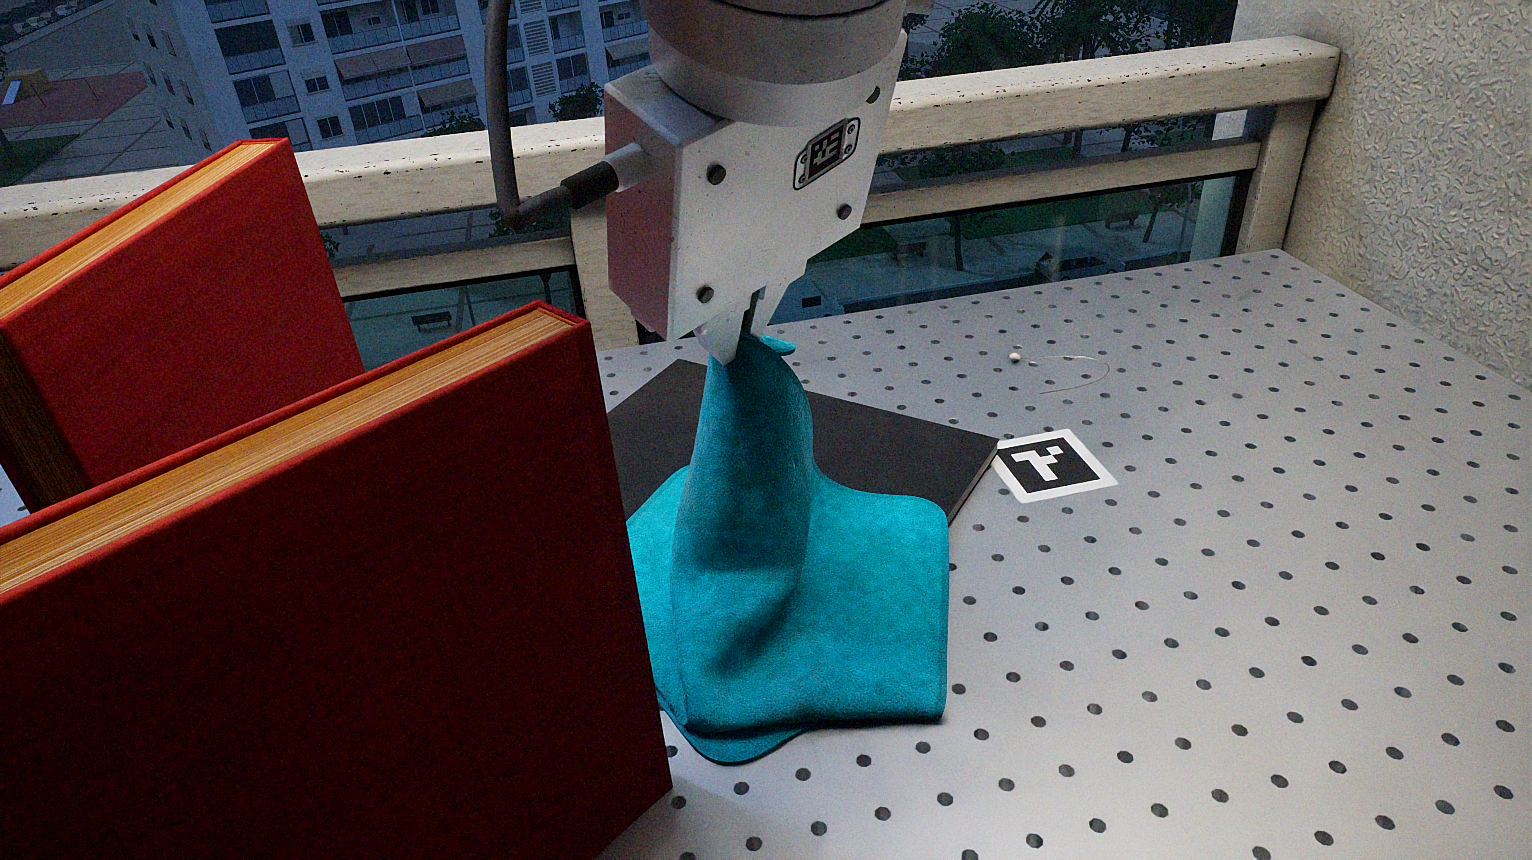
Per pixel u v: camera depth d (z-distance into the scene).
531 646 0.299
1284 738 0.389
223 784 0.235
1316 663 0.421
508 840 0.321
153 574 0.206
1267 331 0.670
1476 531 0.486
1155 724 0.398
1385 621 0.439
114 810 0.217
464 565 0.269
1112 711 0.405
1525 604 0.443
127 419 0.347
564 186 0.272
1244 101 0.814
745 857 0.359
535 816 0.328
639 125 0.277
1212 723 0.397
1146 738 0.393
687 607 0.433
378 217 0.705
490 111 0.263
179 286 0.376
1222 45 0.837
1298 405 0.590
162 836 0.228
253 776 0.241
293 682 0.240
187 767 0.227
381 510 0.243
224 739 0.231
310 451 0.225
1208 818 0.361
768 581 0.431
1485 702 0.398
